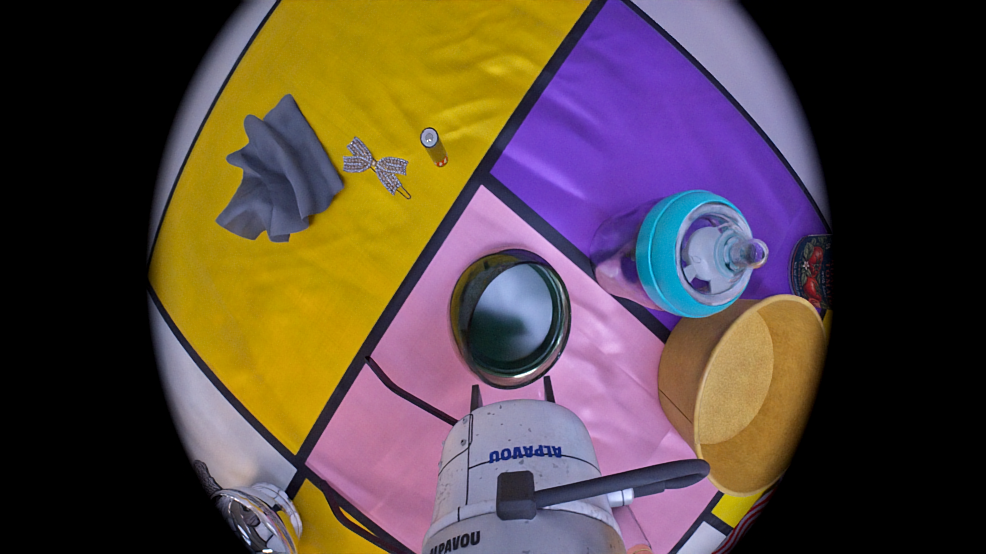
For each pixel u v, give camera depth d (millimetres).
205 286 274
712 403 263
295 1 262
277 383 276
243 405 278
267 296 273
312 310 273
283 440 279
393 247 270
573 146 265
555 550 76
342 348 274
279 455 279
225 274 273
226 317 275
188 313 275
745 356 261
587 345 271
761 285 267
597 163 265
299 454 279
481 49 262
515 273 264
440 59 263
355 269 271
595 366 272
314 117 266
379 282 271
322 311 273
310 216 270
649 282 168
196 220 271
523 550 76
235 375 277
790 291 267
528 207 267
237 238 272
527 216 268
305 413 277
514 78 263
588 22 260
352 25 263
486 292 265
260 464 280
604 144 264
